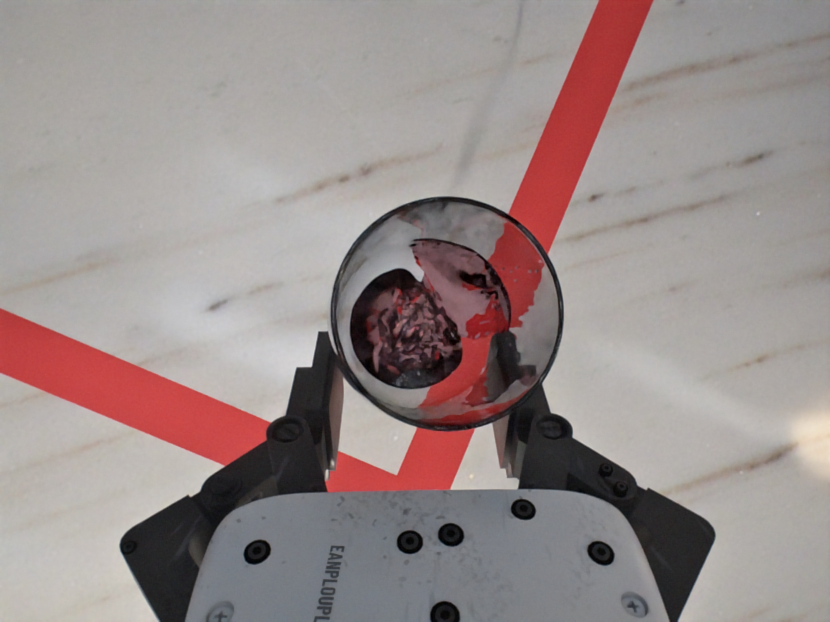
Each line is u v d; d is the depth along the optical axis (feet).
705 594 1.164
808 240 1.225
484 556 0.405
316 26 1.140
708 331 1.192
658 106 1.205
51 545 1.044
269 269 1.107
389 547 0.410
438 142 1.153
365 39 1.148
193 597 0.392
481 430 1.134
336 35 1.143
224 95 1.115
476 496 0.455
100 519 1.054
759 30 1.237
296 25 1.136
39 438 1.051
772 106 1.231
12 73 1.077
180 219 1.095
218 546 0.417
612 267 1.177
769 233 1.216
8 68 1.077
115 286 1.077
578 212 1.176
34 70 1.081
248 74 1.121
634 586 0.396
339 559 0.401
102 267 1.076
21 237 1.064
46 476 1.049
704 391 1.185
